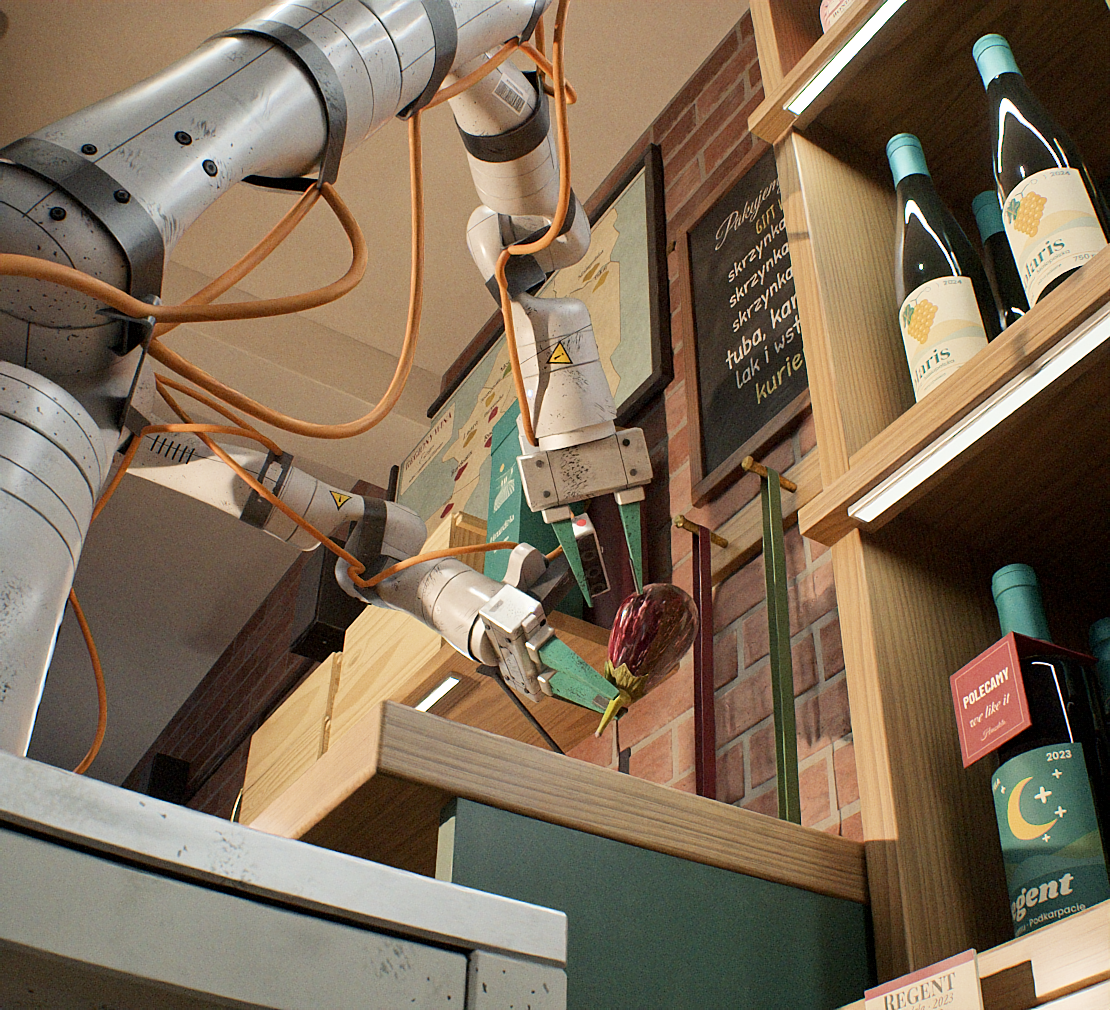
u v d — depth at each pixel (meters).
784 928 0.681
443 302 2.680
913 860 0.715
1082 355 0.712
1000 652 0.736
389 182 2.436
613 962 0.611
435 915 0.316
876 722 0.770
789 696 1.289
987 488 0.872
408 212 2.493
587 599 1.133
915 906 0.696
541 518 1.615
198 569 3.454
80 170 0.506
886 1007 0.506
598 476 1.112
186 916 0.281
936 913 0.703
